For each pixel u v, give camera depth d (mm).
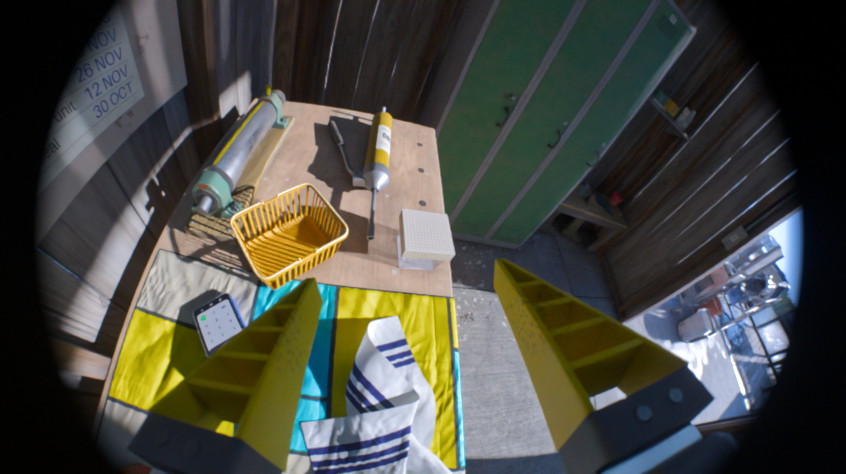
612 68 814
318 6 945
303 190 562
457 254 1750
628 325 1891
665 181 1639
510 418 1207
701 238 1284
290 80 1009
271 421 54
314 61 1207
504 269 103
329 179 603
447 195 1477
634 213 1969
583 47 766
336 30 1141
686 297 2163
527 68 882
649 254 1762
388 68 1364
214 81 450
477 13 816
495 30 765
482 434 1123
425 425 366
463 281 1644
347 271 489
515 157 1261
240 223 451
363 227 556
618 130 1068
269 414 55
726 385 1907
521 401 1281
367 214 578
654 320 2067
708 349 2186
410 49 1271
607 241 2267
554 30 732
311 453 290
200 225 407
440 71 1246
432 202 659
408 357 429
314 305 105
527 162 1284
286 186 554
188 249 396
